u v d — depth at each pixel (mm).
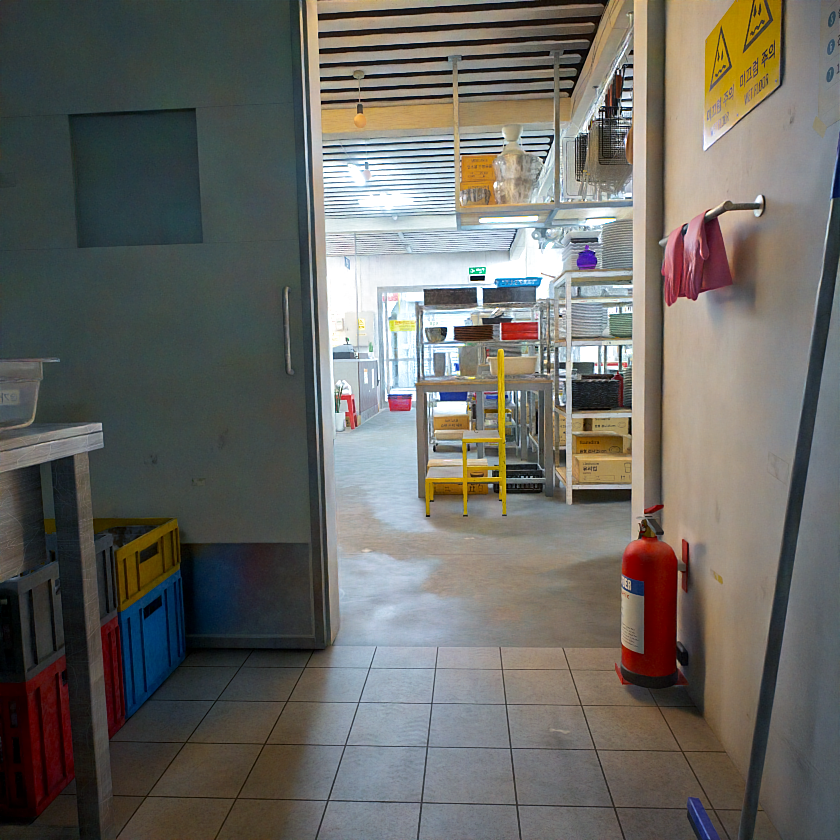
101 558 1631
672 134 1860
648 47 1925
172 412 2079
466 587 2679
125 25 1977
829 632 1086
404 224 8548
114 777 1505
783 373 1229
